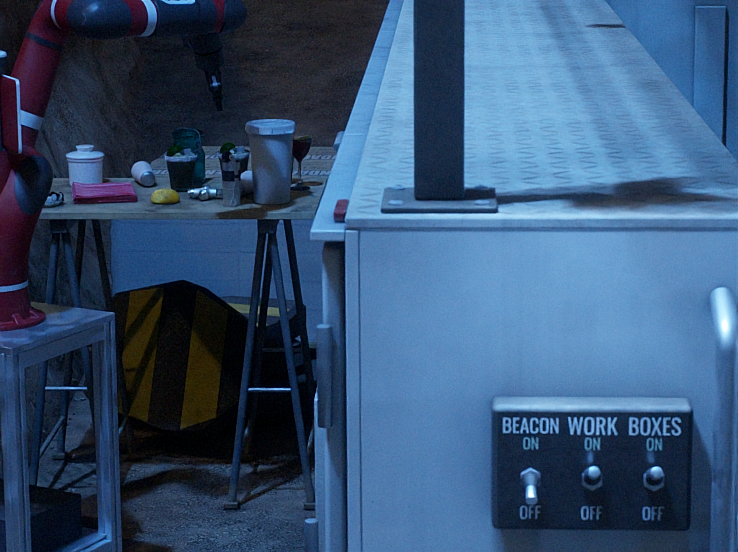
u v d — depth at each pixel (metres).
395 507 1.824
